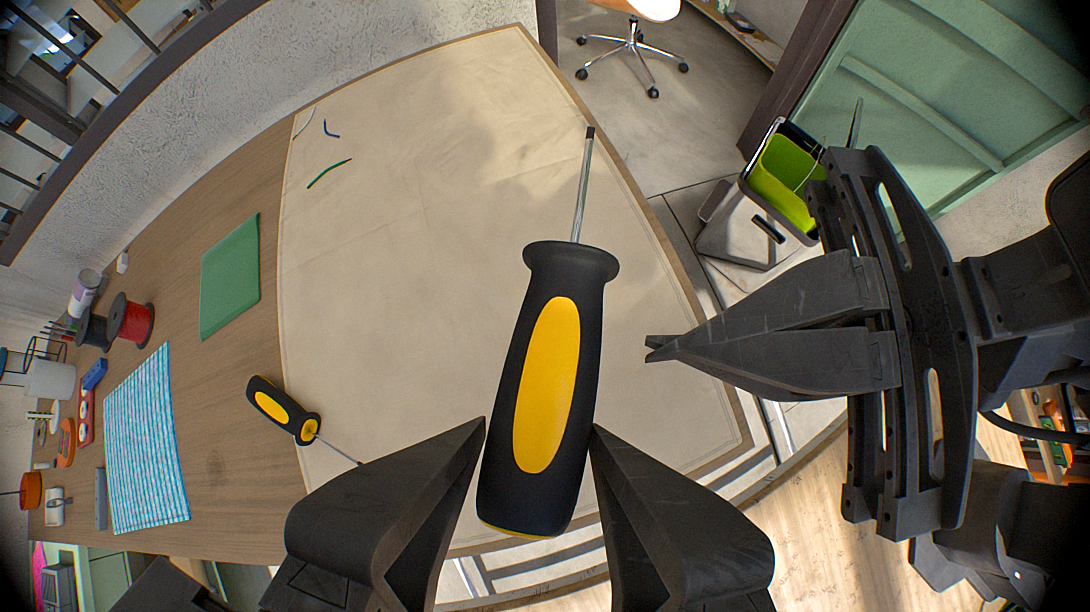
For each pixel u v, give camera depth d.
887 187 0.081
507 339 0.293
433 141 0.377
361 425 0.275
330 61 0.429
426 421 0.274
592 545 0.901
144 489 0.243
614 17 1.814
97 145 0.256
